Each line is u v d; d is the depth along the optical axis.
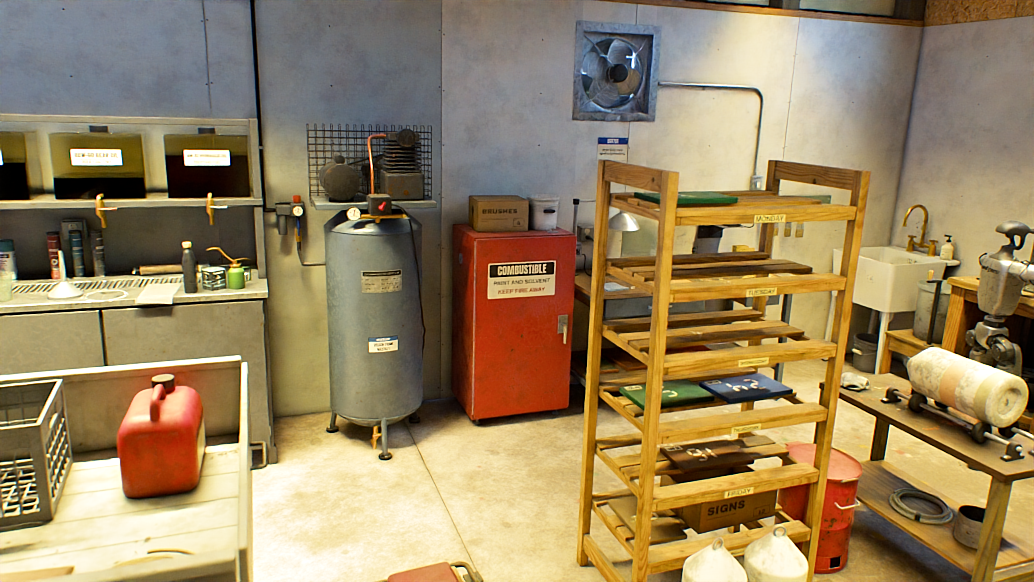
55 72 3.486
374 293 3.611
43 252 3.645
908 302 4.957
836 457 3.000
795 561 2.350
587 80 4.670
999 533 2.524
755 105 4.867
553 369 4.238
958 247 5.026
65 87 3.513
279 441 3.959
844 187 2.505
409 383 3.831
